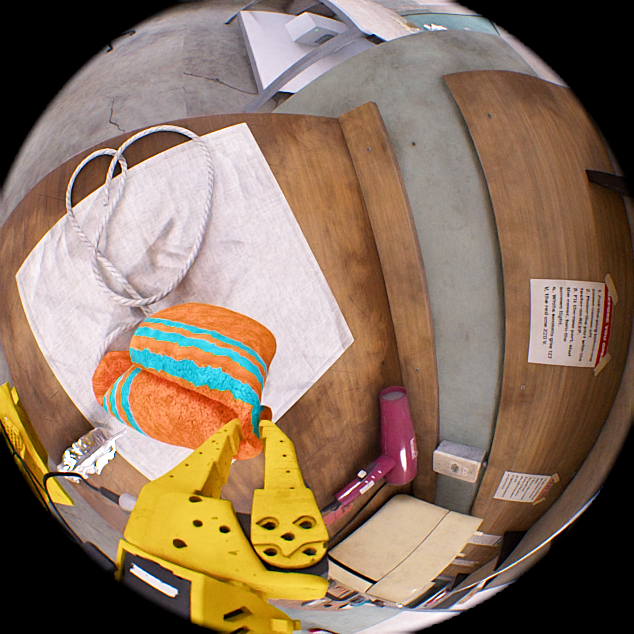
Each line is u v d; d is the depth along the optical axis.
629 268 0.087
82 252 0.182
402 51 0.240
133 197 0.212
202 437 0.143
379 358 0.466
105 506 0.165
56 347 0.163
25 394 0.112
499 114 0.198
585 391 0.211
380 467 0.428
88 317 0.191
